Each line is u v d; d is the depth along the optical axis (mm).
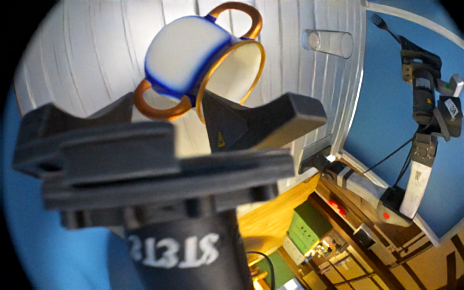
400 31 234
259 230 2975
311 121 54
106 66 154
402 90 368
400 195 326
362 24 337
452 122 93
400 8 151
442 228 269
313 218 2984
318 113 54
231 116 90
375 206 386
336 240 2723
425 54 109
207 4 175
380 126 536
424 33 143
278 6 230
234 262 54
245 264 61
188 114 293
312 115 52
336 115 571
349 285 2874
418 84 151
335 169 535
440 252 682
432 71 115
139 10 126
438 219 301
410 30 192
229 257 53
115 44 141
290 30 274
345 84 486
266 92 353
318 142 590
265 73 321
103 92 175
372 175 638
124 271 283
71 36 72
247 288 55
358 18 313
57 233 119
